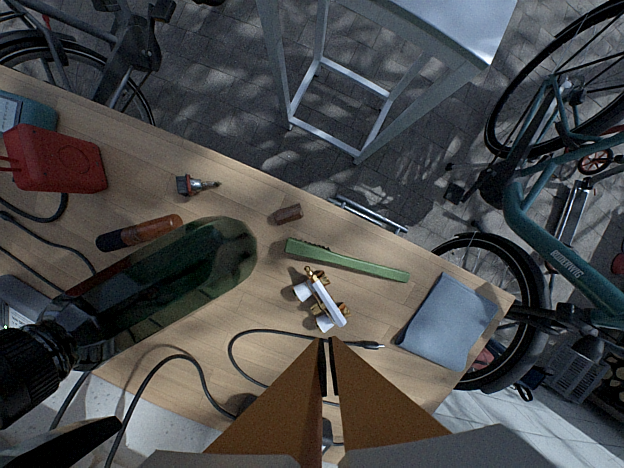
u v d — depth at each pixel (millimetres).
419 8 236
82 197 269
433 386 327
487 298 297
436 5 234
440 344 300
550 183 1071
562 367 1209
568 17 883
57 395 271
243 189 268
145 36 678
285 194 269
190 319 302
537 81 964
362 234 278
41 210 272
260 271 288
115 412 296
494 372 514
